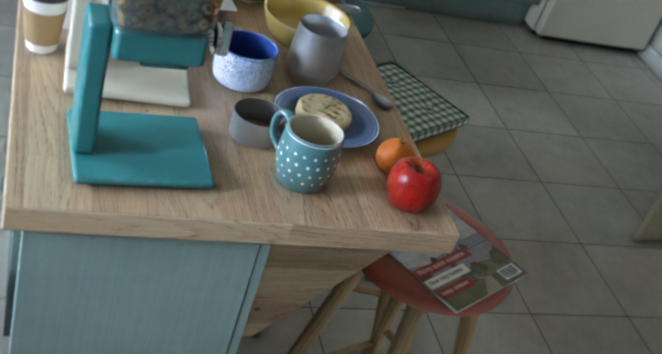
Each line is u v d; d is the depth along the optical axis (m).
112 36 1.079
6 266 2.239
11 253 1.739
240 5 1.674
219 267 1.236
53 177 1.147
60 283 1.193
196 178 1.196
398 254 1.619
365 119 1.435
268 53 1.459
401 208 1.273
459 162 3.192
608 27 4.250
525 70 3.949
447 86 3.634
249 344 2.243
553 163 3.361
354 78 1.552
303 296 1.381
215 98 1.396
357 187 1.305
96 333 1.267
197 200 1.186
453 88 3.634
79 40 1.297
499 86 3.757
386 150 1.332
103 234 1.141
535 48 4.169
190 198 1.185
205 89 1.409
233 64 1.390
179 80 1.380
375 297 2.505
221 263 1.232
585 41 4.277
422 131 1.954
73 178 1.138
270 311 1.387
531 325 2.584
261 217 1.192
